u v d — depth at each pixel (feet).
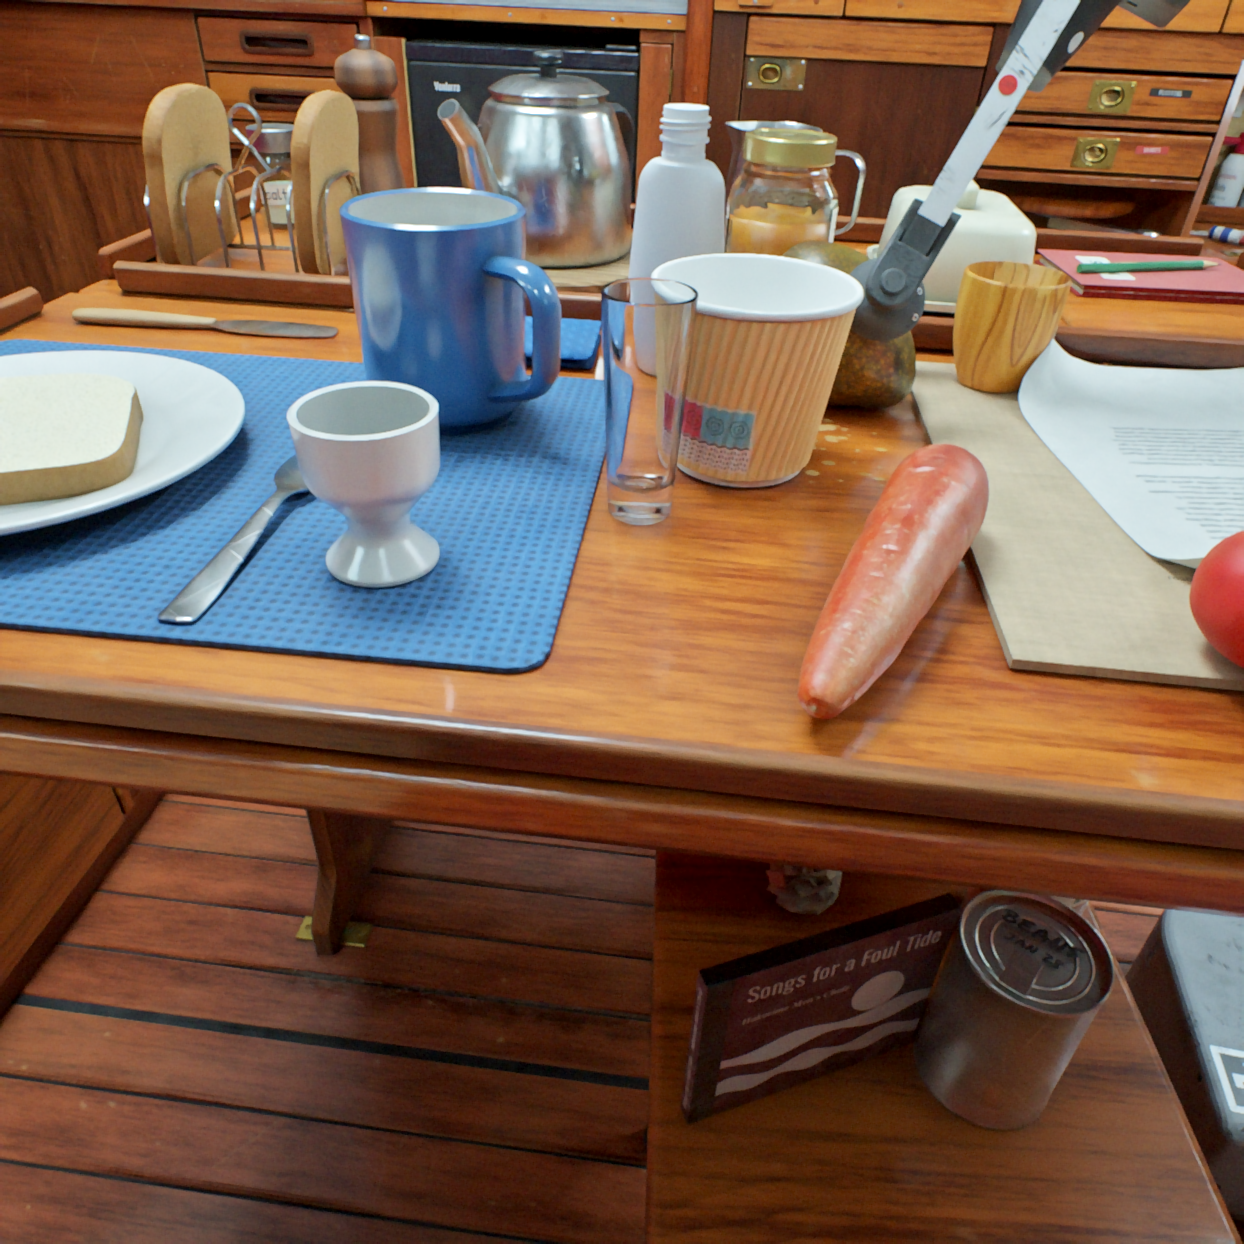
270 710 0.859
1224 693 1.003
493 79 5.625
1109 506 1.320
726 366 1.233
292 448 1.399
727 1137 1.618
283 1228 2.704
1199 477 1.410
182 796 4.079
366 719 0.852
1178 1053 2.812
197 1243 2.665
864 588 0.965
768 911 2.013
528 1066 3.134
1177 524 1.282
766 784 0.827
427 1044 3.180
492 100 2.107
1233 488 1.382
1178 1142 1.637
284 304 2.000
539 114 2.037
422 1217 2.740
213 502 1.254
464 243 1.275
